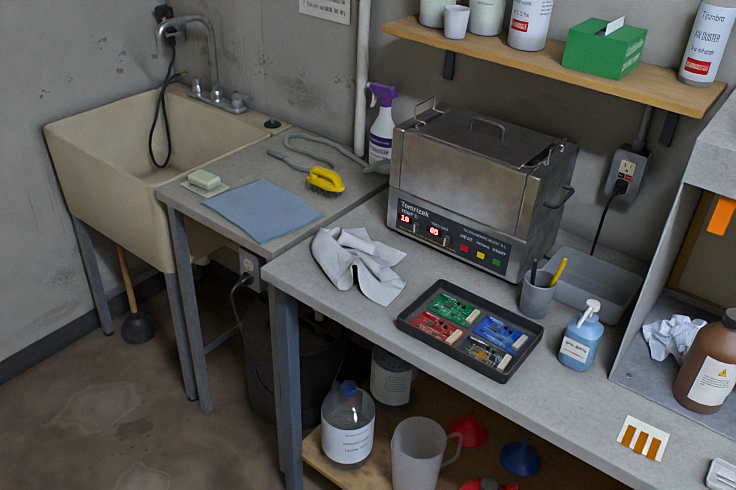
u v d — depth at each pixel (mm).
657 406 1124
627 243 1508
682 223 1163
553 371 1187
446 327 1263
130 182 1750
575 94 1427
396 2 1614
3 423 2105
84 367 2336
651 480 994
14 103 1905
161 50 1900
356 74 1750
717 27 1120
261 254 1496
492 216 1339
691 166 908
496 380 1154
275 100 2062
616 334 1280
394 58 1695
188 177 1685
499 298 1361
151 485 1943
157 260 1877
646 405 1125
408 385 1913
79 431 2097
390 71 1723
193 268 2750
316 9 1782
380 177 1786
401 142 1406
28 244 2127
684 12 1214
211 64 2089
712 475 1002
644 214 1449
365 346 2346
